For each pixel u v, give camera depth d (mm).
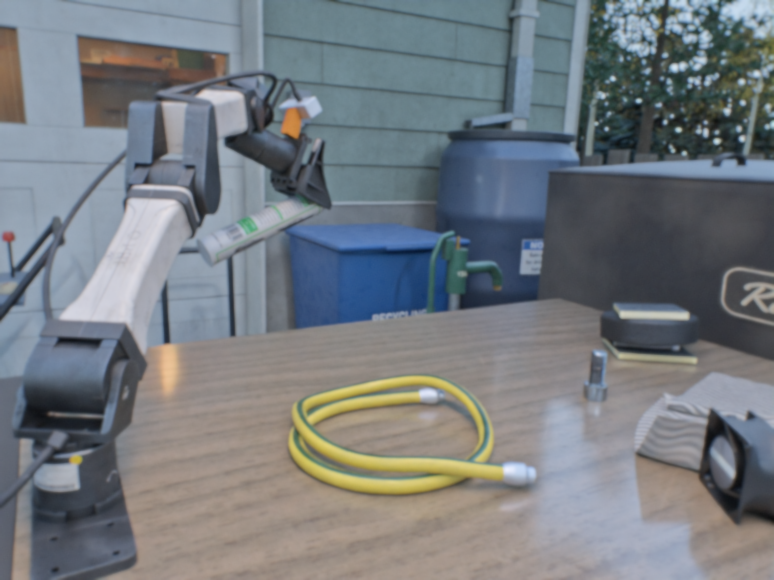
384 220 2570
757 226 1058
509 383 850
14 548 470
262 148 955
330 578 447
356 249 1839
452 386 743
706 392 841
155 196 633
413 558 473
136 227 604
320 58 2293
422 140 2586
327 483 575
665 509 553
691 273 1184
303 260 2144
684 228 1185
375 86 2422
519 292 2241
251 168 2333
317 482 577
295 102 1006
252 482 573
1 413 710
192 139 662
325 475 569
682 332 935
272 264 2365
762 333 1073
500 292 2242
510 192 2169
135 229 602
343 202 2454
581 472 613
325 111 2343
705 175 1142
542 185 2173
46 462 478
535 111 2855
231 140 940
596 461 637
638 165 1554
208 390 788
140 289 563
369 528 508
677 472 621
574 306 1322
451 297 1767
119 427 499
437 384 757
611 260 1350
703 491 587
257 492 556
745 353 1029
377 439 668
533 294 2251
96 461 492
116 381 496
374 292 1939
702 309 1172
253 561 463
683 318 932
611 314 1006
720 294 1134
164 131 695
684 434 614
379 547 484
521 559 476
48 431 485
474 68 2640
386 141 2502
